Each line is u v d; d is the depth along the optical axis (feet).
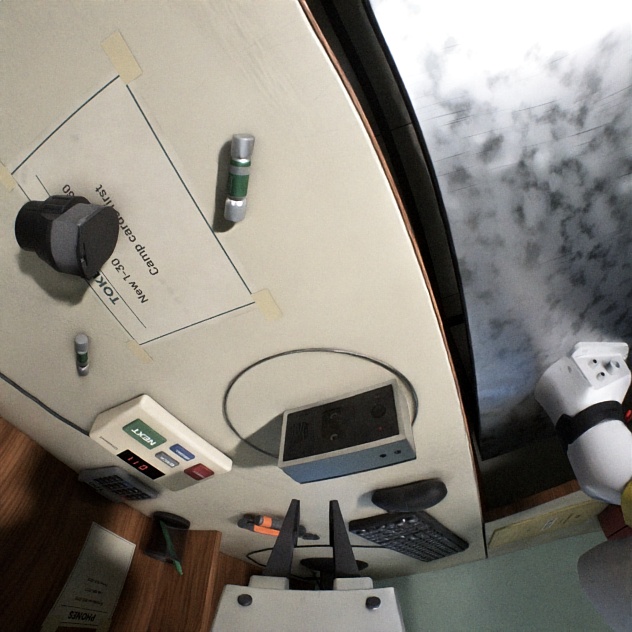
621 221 1.083
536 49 0.762
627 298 1.330
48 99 0.520
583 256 1.216
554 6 0.704
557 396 1.572
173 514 1.972
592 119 0.863
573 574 2.531
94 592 1.493
